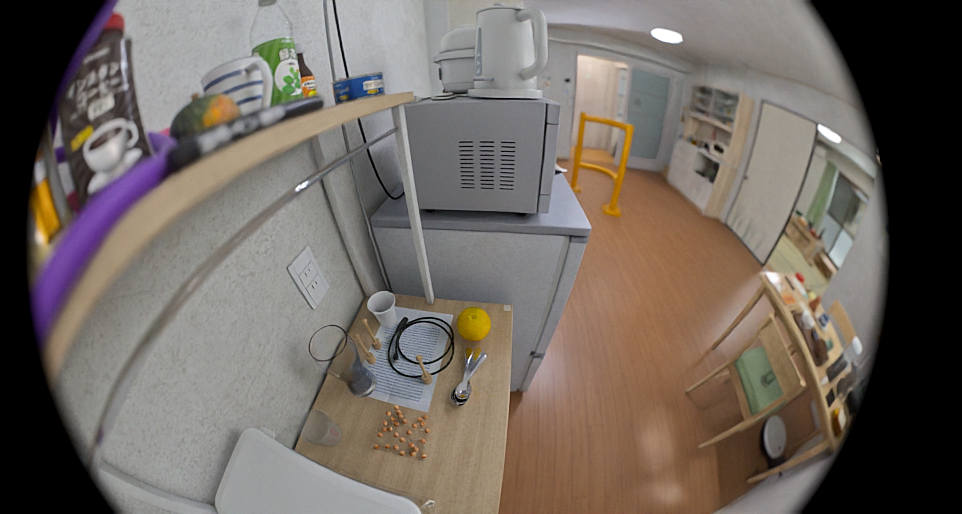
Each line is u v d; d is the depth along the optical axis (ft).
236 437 0.724
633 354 4.112
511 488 2.584
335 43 1.324
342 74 1.516
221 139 0.283
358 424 1.289
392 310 1.829
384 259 2.260
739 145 5.738
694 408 2.796
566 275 2.021
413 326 1.929
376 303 1.928
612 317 4.937
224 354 0.794
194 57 0.432
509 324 1.893
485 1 2.655
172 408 0.430
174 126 0.297
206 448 0.519
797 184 2.992
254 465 0.564
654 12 3.916
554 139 1.398
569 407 3.540
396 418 1.337
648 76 9.466
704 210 8.149
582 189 10.383
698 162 8.453
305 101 0.486
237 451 0.590
